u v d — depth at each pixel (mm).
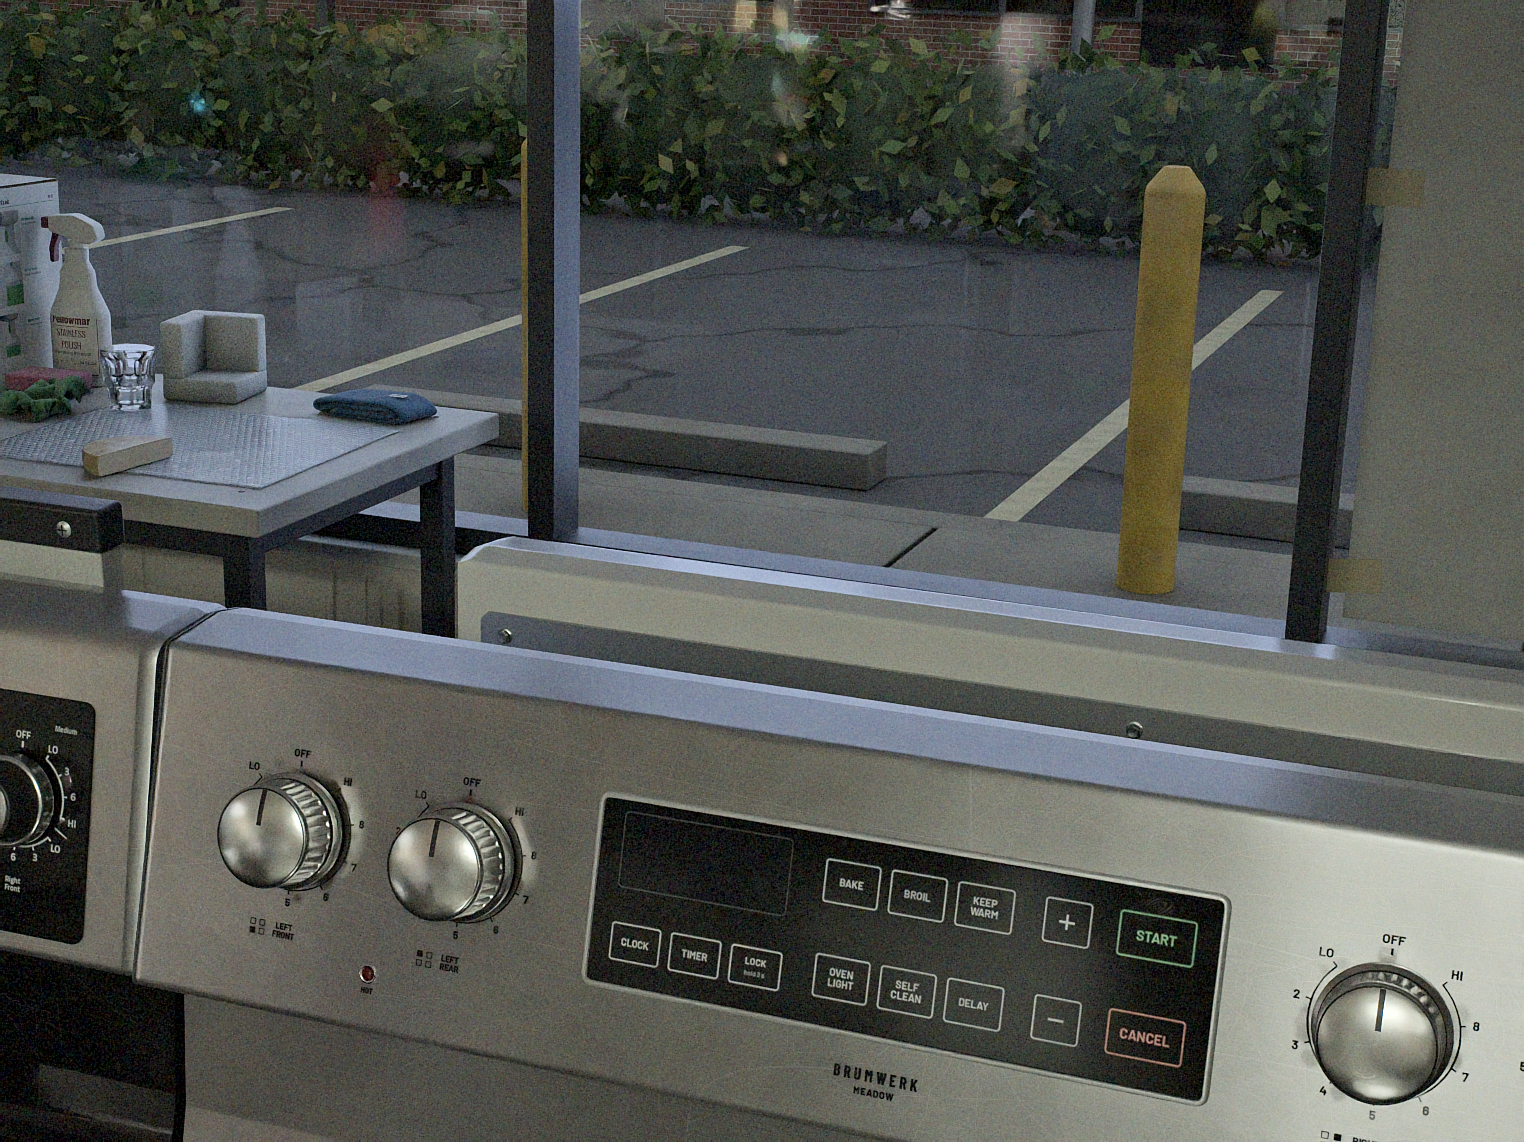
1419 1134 928
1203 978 955
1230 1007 953
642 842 1038
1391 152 3007
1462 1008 922
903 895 997
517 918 1061
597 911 1046
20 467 3078
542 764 1056
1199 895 954
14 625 1163
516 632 1243
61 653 1151
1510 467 3051
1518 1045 915
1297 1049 944
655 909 1036
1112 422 7936
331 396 3435
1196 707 1118
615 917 1043
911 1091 999
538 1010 1058
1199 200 5237
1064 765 990
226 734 1111
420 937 1078
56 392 3369
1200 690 1116
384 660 1100
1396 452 3100
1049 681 1142
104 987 1201
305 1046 1153
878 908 1001
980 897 986
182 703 1119
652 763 1038
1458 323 3029
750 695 1060
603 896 1045
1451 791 969
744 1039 1024
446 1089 1129
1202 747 1119
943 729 1024
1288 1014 945
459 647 1114
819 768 1011
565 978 1053
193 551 3021
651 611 1213
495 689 1067
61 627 1156
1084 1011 972
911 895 996
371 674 1086
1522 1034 915
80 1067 1218
